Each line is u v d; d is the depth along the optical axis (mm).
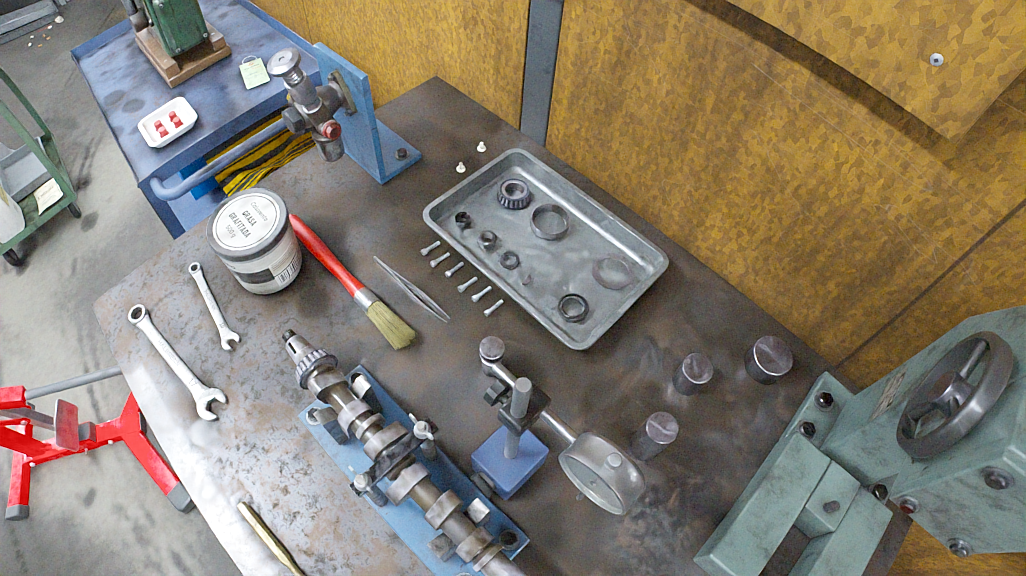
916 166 397
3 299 1594
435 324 627
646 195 694
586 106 674
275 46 1086
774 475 490
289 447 539
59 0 2825
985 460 232
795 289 594
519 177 755
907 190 416
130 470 1318
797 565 473
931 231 417
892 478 510
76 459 1312
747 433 564
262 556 474
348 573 473
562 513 516
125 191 1896
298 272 659
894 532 495
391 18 869
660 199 679
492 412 572
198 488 505
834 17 348
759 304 654
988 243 377
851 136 433
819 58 412
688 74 531
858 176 450
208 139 887
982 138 337
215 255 668
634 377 599
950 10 280
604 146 696
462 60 803
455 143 790
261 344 603
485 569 411
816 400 561
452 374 594
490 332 624
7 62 2476
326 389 481
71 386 1090
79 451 1312
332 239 688
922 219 419
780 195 535
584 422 569
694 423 571
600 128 681
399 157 755
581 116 693
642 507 520
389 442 461
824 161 471
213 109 969
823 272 548
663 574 482
